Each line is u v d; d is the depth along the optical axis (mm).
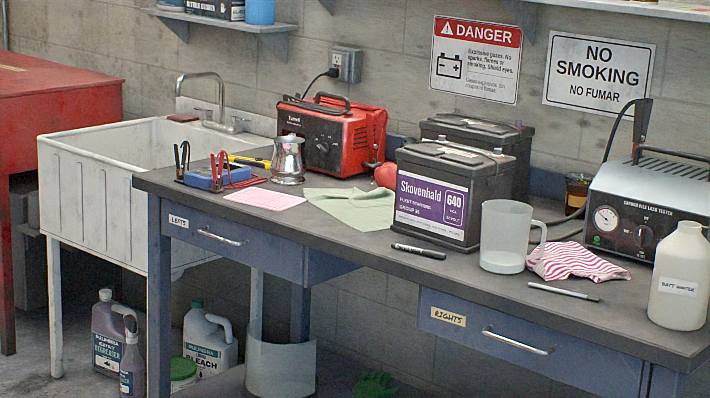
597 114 2698
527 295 2105
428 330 2279
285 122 2954
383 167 2755
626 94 2632
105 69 4015
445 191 2337
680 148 2570
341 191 2760
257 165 2957
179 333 3982
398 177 2424
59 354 3554
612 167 2376
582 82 2706
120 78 3824
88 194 3213
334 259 2574
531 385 2996
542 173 2793
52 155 3301
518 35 2802
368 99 3189
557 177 2765
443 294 2233
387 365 3347
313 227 2458
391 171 2747
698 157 2291
